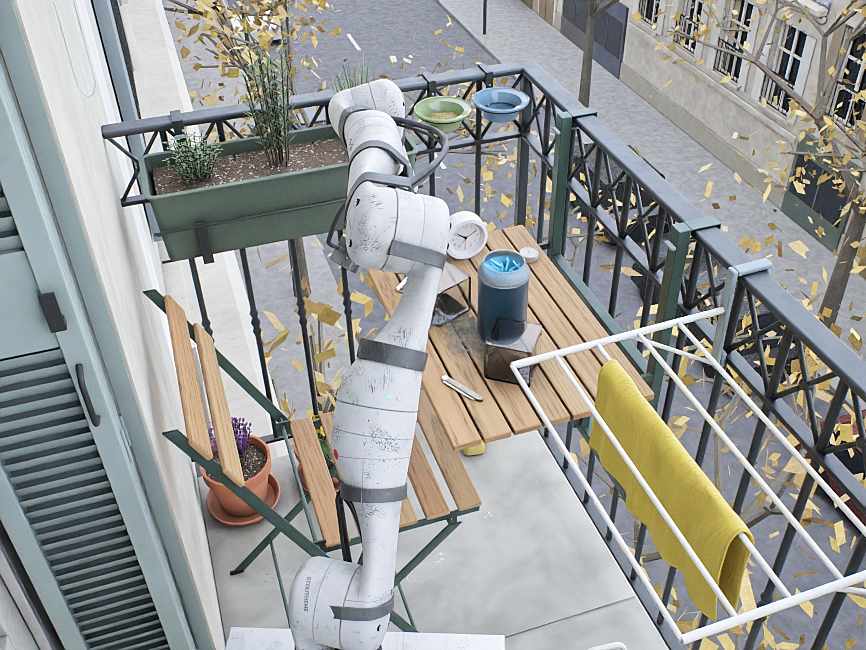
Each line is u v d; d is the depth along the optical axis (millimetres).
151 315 1944
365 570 955
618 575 2066
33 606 1354
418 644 1272
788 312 1206
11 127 909
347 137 1157
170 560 1457
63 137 1044
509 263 1563
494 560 2105
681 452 1095
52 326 1044
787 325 1196
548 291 1710
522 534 2163
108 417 1165
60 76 1164
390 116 1197
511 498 2251
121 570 1347
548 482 2290
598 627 1962
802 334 1172
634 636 1943
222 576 2085
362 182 992
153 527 1368
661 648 1919
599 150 1649
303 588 964
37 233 985
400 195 970
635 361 1598
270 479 2295
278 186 1647
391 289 1723
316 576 972
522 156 2010
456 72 1856
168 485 1410
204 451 1338
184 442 1325
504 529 2176
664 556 1164
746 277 1271
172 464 1590
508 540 2150
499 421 1436
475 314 1668
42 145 994
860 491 1160
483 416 1446
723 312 1313
